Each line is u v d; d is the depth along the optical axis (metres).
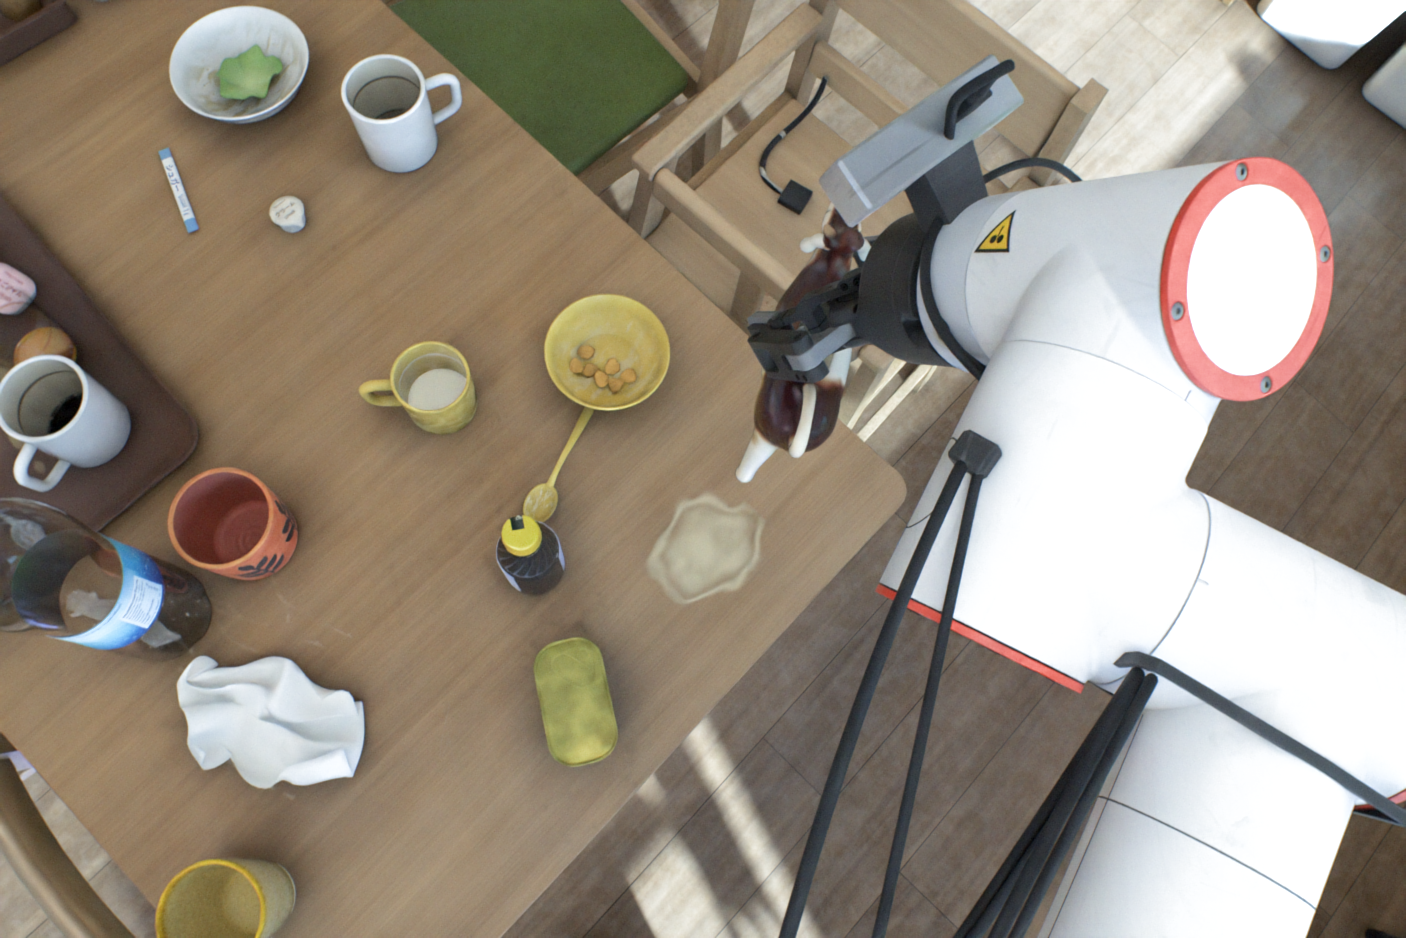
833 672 1.623
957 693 1.632
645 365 0.951
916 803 1.578
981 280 0.382
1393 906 1.600
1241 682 0.315
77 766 0.823
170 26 1.024
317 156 0.997
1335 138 2.014
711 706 0.885
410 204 0.992
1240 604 0.311
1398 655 0.311
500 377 0.951
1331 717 0.308
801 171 1.270
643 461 0.941
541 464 0.931
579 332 0.951
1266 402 1.830
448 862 0.831
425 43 1.044
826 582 0.925
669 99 1.385
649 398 0.959
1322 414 1.835
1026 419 0.324
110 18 1.020
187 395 0.919
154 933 1.429
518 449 0.933
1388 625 0.315
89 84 0.998
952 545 0.326
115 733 0.833
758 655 0.901
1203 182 0.300
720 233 1.059
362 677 0.865
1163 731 0.330
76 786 0.819
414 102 0.993
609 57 1.379
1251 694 0.315
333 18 1.043
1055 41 2.013
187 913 0.740
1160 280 0.302
